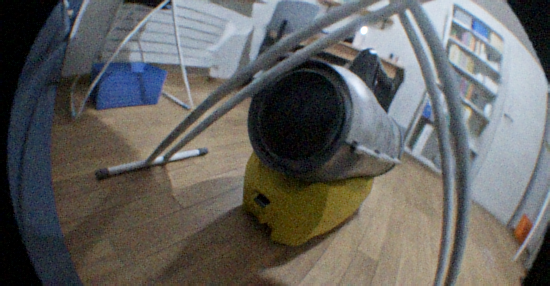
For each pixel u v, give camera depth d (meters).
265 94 0.391
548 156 0.775
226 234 0.420
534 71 0.726
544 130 0.784
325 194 0.376
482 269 0.504
